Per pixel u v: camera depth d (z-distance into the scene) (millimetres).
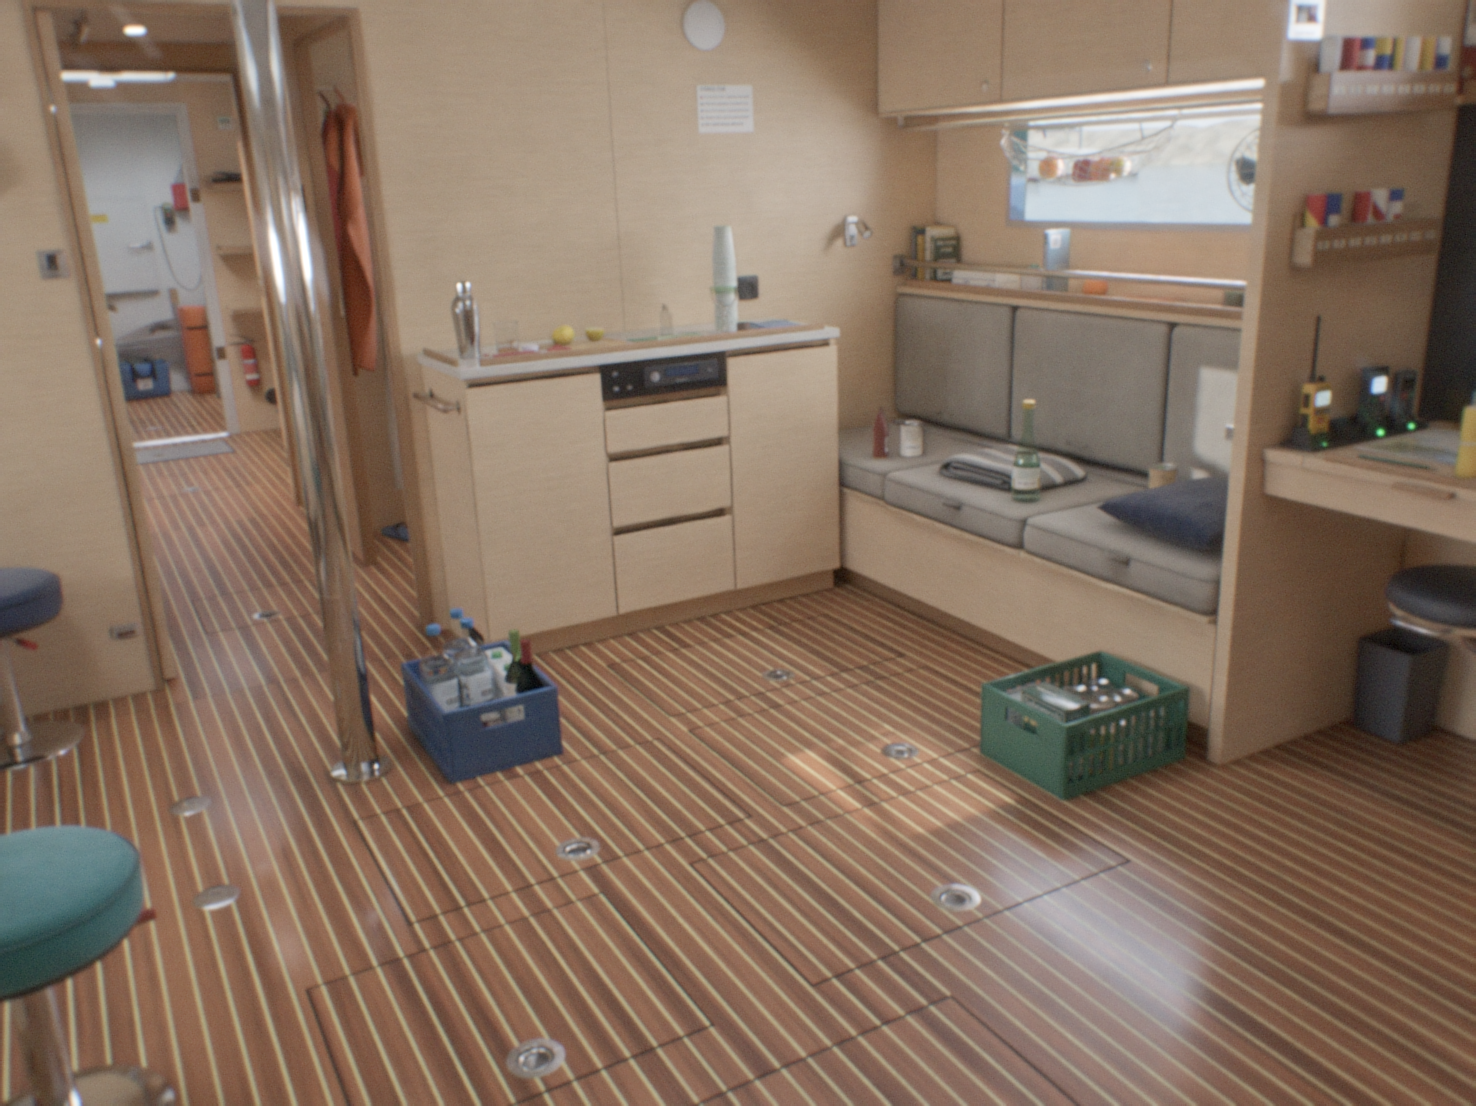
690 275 4280
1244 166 2848
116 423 3571
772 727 3335
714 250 4072
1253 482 2847
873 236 4604
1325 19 2600
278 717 3521
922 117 4584
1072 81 3650
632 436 3833
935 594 3939
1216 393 3471
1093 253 4107
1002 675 3614
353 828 2900
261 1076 2108
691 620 4152
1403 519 2573
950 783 2999
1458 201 2902
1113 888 2547
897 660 3752
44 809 3051
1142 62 3419
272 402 7652
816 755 3167
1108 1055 2078
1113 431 3836
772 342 3980
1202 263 3762
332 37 4842
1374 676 3130
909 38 4256
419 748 3293
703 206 4242
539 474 3714
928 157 4639
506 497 3680
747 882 2616
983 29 3936
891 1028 2161
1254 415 2793
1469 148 2860
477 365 3576
